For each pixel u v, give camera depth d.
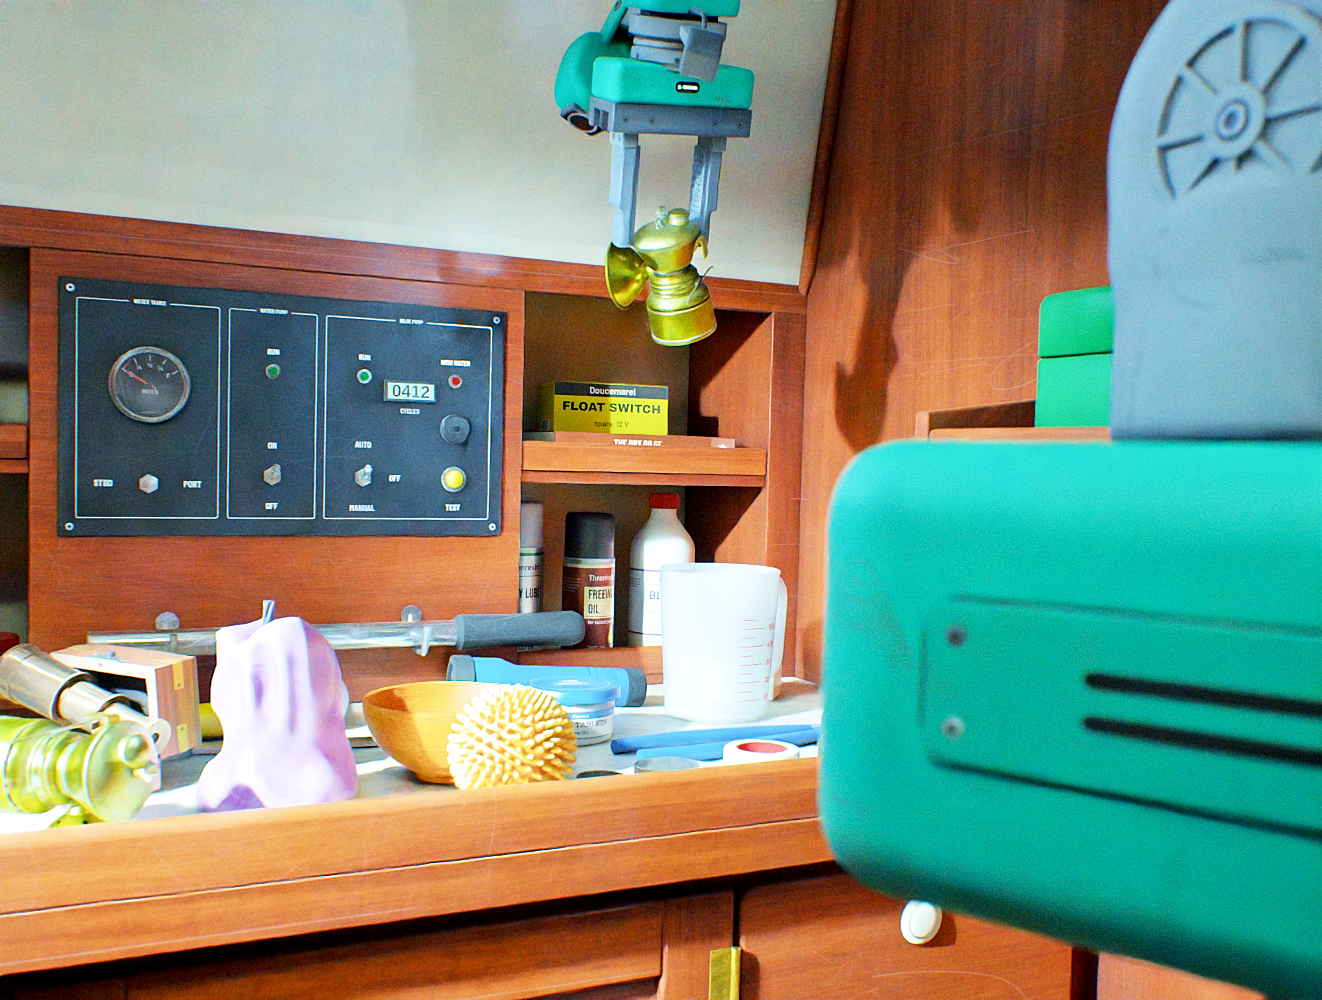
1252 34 0.326
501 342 1.145
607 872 0.731
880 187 1.181
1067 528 0.239
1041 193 0.995
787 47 1.215
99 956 0.613
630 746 0.946
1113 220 0.373
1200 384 0.335
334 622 1.096
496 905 0.702
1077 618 0.236
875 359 1.188
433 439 1.123
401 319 1.104
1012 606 0.244
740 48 1.194
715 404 1.378
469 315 1.131
